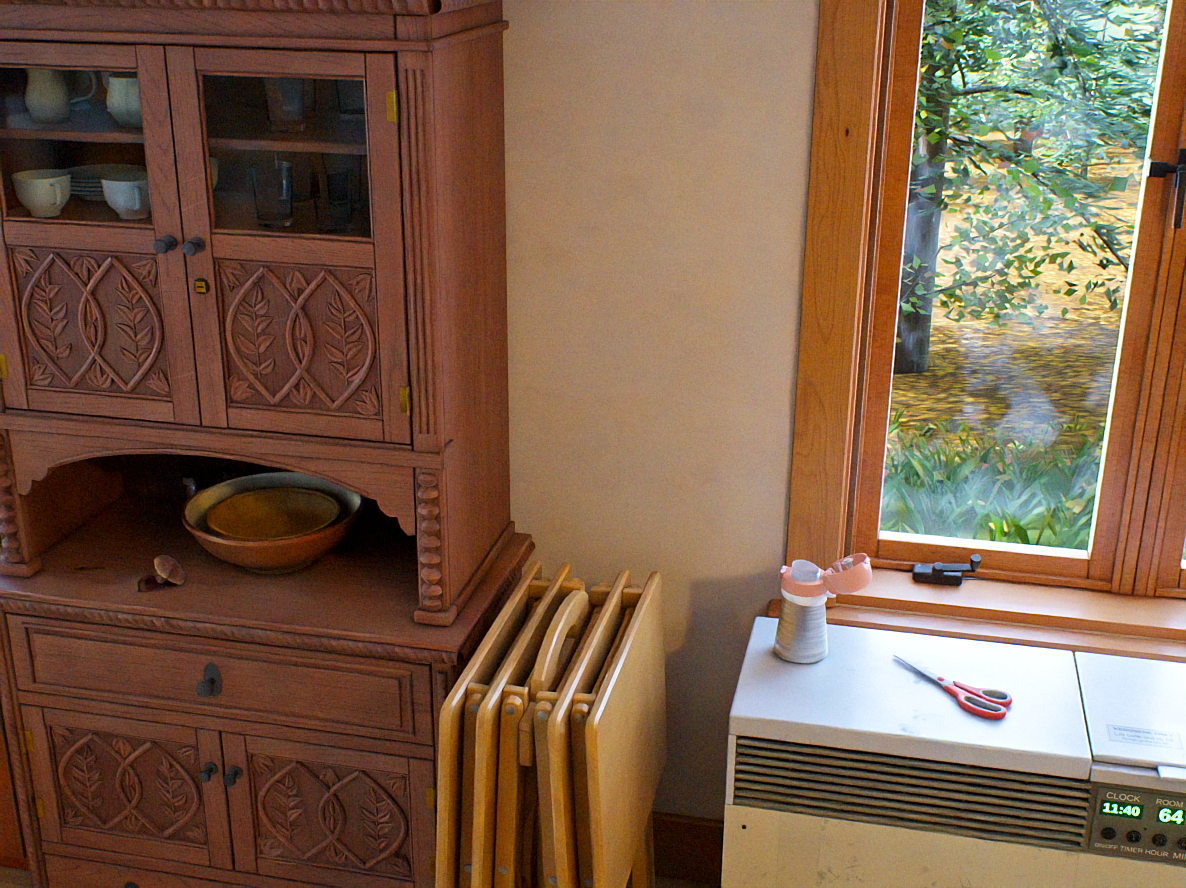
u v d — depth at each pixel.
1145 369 2.322
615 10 2.198
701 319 2.341
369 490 2.157
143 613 2.255
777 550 2.457
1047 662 2.194
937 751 1.994
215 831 2.411
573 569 2.558
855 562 2.166
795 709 2.061
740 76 2.191
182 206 2.057
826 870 2.106
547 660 2.015
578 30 2.221
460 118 2.058
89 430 2.219
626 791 2.101
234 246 2.062
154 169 2.046
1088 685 2.131
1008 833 2.044
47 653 2.349
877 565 2.547
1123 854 1.988
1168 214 2.231
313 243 2.033
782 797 2.080
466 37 2.021
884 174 2.305
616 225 2.317
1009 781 1.995
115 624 2.303
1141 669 2.177
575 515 2.519
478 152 2.156
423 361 2.056
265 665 2.259
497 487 2.424
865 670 2.167
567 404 2.448
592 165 2.291
